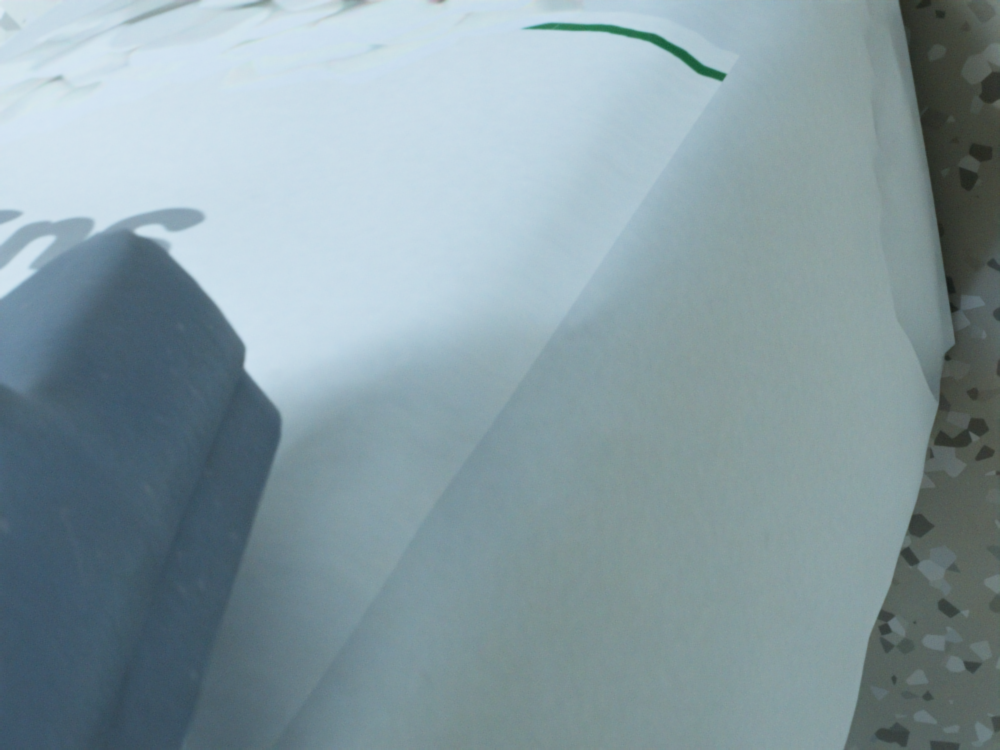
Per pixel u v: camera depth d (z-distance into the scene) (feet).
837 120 0.476
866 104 0.509
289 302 0.332
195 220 0.367
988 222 0.631
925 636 0.723
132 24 0.510
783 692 0.407
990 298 0.645
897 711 0.745
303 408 0.304
